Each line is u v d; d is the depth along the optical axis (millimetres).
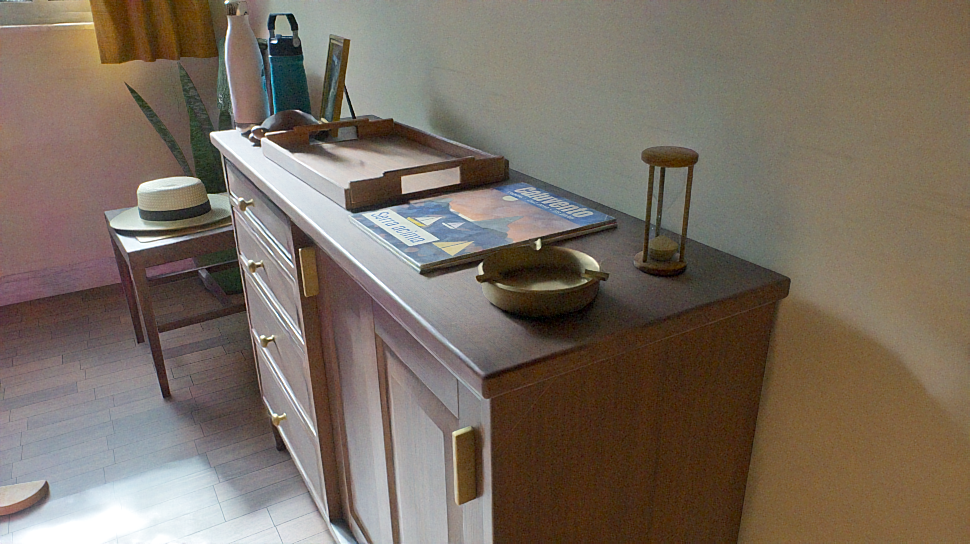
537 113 1086
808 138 689
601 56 929
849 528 743
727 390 745
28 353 2241
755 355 751
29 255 2584
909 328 640
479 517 663
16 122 2431
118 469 1695
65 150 2533
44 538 1488
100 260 2704
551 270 725
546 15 1014
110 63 2422
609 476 691
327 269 1054
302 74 1418
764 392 806
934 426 639
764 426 817
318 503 1347
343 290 995
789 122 704
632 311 648
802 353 749
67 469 1699
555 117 1047
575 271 712
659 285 701
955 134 572
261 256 1328
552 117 1053
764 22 705
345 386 1087
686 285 700
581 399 632
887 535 705
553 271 723
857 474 721
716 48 763
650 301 667
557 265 724
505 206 920
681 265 725
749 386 764
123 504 1581
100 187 2630
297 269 1095
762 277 715
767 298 703
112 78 2534
